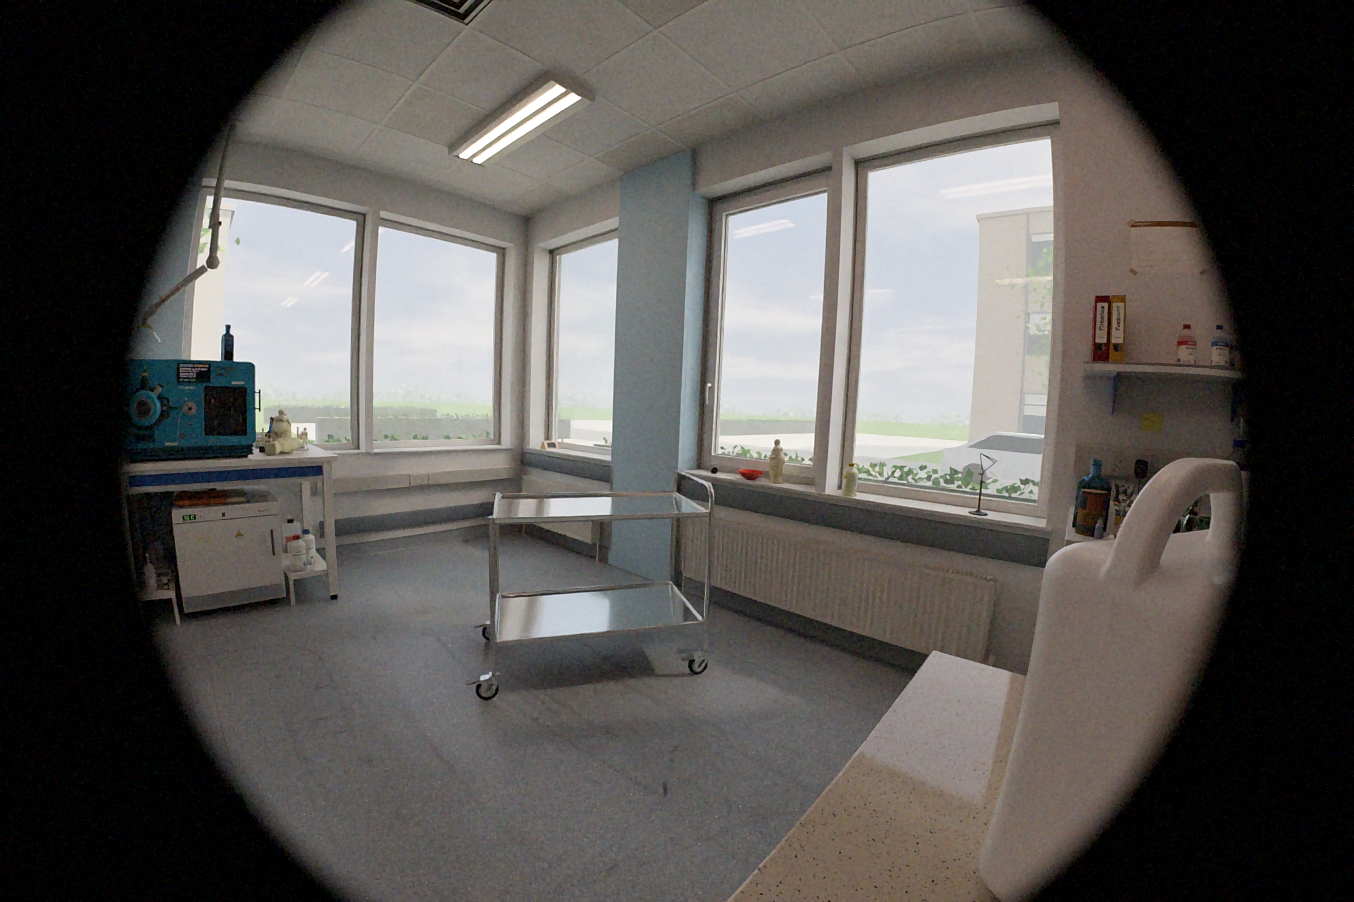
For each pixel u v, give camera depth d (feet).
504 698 6.403
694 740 5.779
